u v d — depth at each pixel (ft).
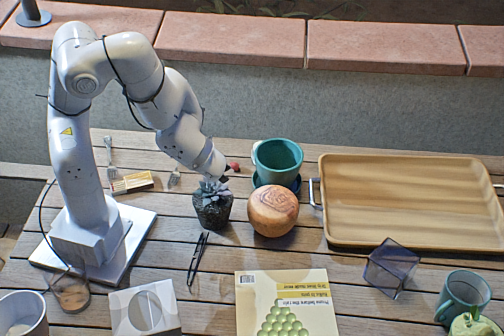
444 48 4.655
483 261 4.037
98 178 3.637
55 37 3.236
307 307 3.719
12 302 3.525
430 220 4.278
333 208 4.350
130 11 5.033
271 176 4.194
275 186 4.133
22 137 5.606
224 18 4.982
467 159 4.663
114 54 2.984
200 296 3.783
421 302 3.783
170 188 4.503
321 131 5.179
